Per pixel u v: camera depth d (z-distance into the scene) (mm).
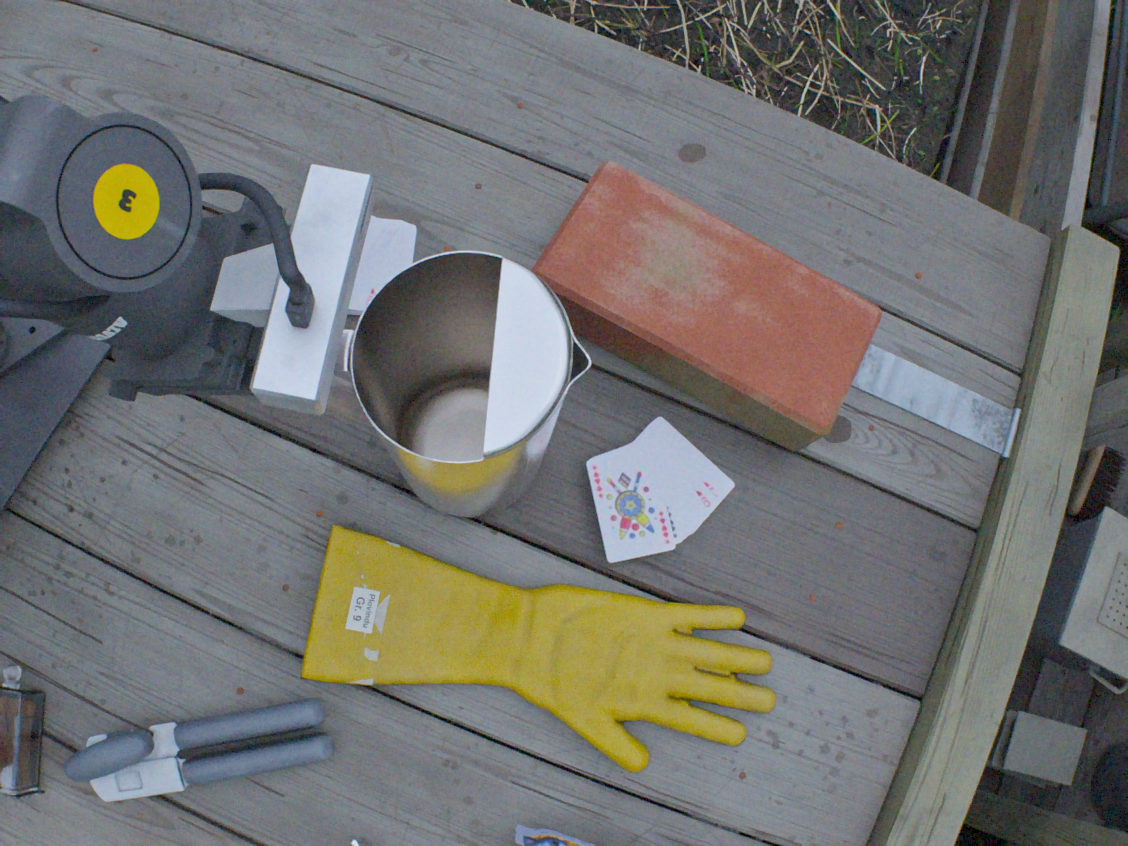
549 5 1063
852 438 703
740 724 643
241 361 362
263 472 671
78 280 256
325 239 326
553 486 682
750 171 746
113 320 339
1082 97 878
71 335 656
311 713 604
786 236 736
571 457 688
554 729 646
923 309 731
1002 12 1283
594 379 701
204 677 638
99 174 254
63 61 733
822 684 664
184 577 652
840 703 661
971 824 1255
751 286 648
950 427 708
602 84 755
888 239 742
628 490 670
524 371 425
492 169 731
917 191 754
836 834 640
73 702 627
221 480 668
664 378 690
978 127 1226
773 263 653
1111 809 1340
